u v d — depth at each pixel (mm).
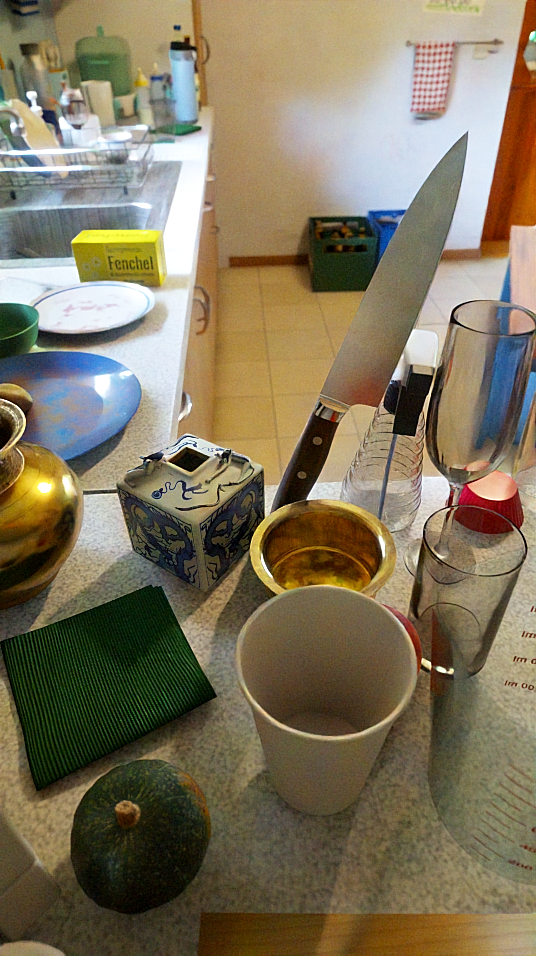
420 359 409
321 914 298
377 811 346
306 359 2662
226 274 3490
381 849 331
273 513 481
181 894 315
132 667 416
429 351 418
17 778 364
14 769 368
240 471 468
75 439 630
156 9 2375
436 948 287
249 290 3294
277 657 345
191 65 2094
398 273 384
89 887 288
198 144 1918
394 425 441
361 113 3121
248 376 2552
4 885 261
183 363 826
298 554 505
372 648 334
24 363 745
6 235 1382
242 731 385
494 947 286
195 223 1249
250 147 3191
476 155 3280
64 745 366
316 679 369
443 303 3116
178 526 442
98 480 588
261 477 482
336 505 486
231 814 346
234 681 414
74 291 936
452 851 329
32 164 1444
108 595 475
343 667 357
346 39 2917
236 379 2534
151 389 723
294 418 2294
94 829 297
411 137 3206
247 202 3364
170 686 391
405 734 382
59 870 325
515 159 3580
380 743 297
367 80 3030
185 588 479
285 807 349
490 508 510
